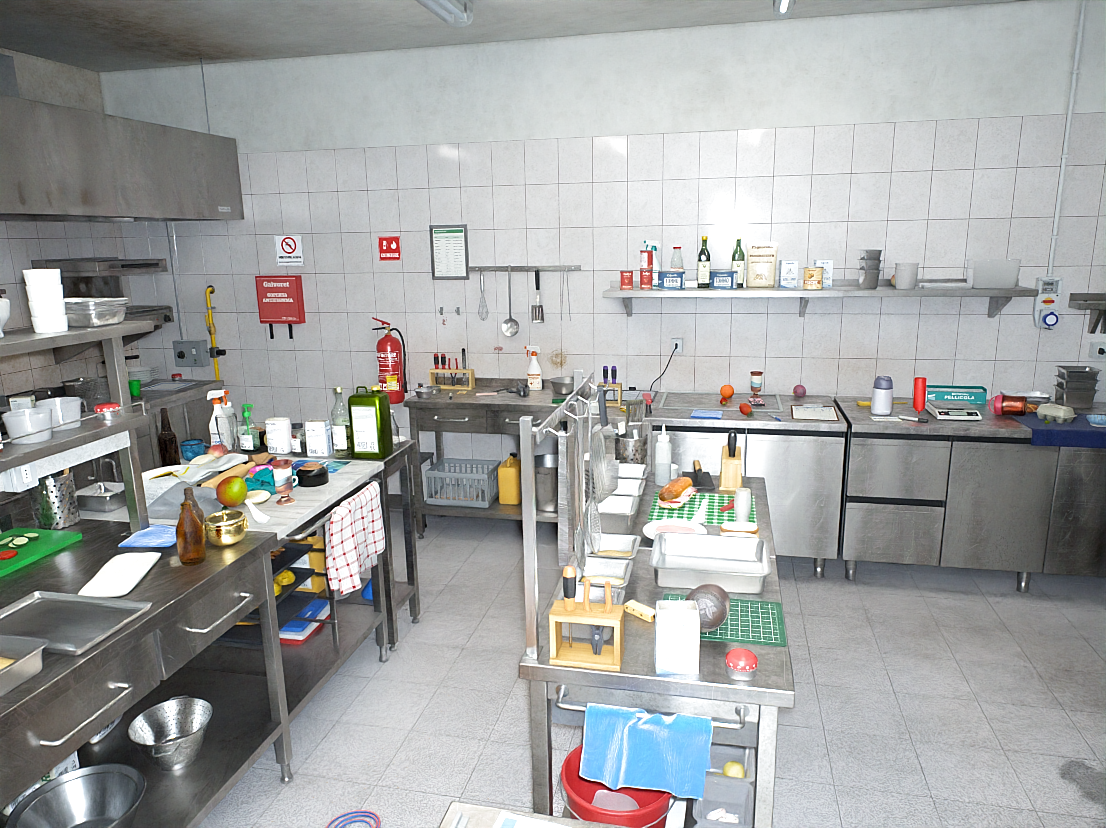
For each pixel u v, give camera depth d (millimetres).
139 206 4123
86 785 2160
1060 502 3673
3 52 4353
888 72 4032
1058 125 3920
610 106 4371
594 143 4436
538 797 1833
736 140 4267
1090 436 3546
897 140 4094
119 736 2522
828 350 4411
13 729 1576
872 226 4215
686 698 1698
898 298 4268
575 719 1817
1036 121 3937
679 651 1673
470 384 4820
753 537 2349
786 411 4072
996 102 3956
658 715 1650
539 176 4547
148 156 4175
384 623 3349
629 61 4296
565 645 1788
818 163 4203
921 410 3924
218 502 2668
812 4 3820
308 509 2674
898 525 3863
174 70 4896
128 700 1883
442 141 4625
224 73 4828
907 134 4078
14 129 3391
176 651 2045
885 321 4309
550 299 4699
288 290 5000
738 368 4545
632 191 4450
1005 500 3725
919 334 4286
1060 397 4047
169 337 5349
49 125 3564
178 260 5197
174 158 4370
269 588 2482
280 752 2609
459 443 5048
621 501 2533
